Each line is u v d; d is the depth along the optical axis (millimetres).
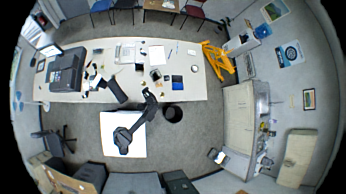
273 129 1418
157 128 1760
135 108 1680
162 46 965
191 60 1057
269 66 1530
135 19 1816
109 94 778
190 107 1994
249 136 1473
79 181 589
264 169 1359
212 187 1450
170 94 950
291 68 1057
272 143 1342
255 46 1757
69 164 998
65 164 941
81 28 1372
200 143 1983
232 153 1776
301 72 861
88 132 1336
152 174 1490
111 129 876
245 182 1235
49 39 939
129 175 1360
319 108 496
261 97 1661
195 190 1119
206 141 2031
